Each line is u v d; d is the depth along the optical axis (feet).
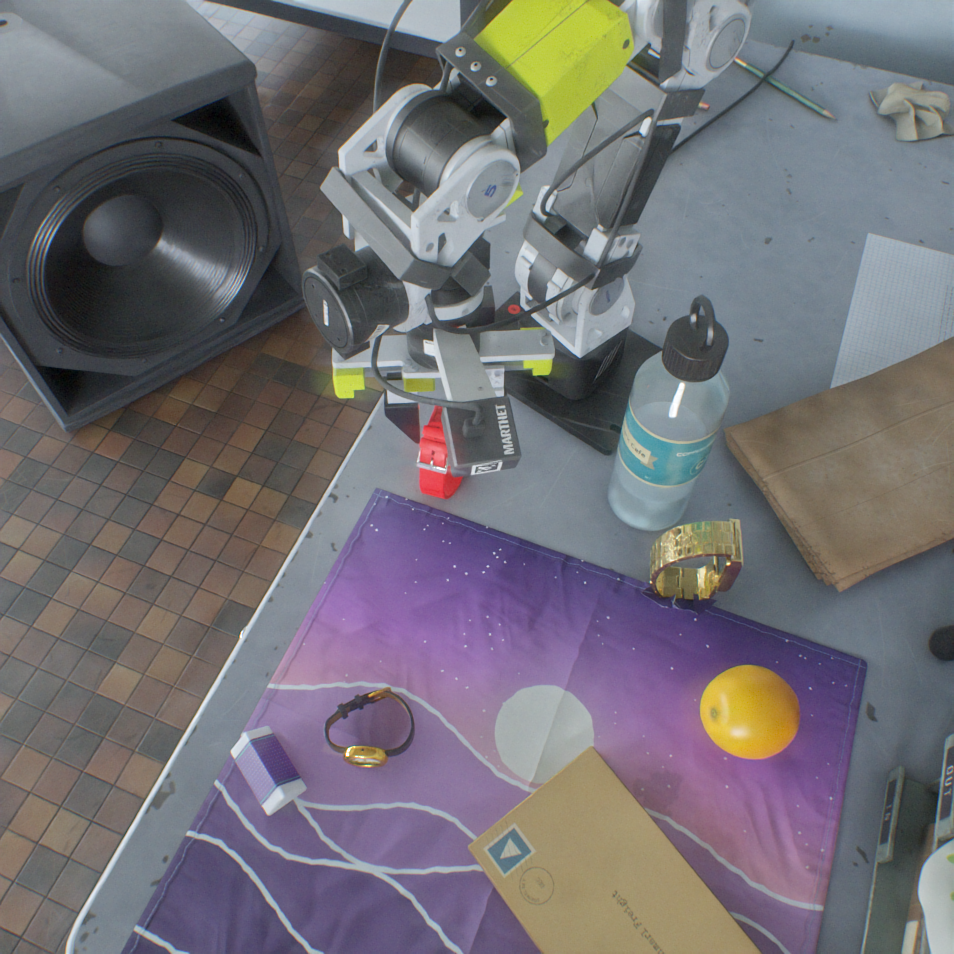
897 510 2.359
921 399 2.560
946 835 1.649
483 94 1.636
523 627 2.237
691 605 2.259
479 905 1.896
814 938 1.867
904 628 2.245
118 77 4.376
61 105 4.253
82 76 4.378
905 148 3.253
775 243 2.983
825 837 1.975
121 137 4.345
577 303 2.250
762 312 2.816
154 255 5.346
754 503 2.439
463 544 2.362
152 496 5.242
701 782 2.036
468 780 2.034
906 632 2.239
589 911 1.849
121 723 4.522
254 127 4.853
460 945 1.856
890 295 2.858
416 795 2.017
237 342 5.824
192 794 2.017
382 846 1.958
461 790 2.023
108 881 1.919
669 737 2.091
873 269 2.920
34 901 4.080
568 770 2.002
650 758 2.065
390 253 1.679
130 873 1.928
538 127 1.660
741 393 2.642
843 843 1.971
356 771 2.044
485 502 2.435
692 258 2.943
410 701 2.133
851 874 1.937
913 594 2.296
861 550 2.294
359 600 2.273
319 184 6.722
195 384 5.691
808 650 2.209
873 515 2.352
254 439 5.466
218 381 5.705
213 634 4.782
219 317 5.613
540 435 2.556
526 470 2.491
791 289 2.870
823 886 1.921
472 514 2.414
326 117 7.153
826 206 3.083
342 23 6.678
